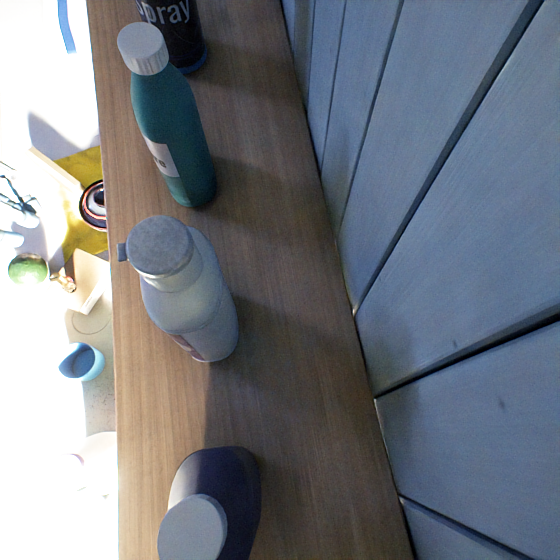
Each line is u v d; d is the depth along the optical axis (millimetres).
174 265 277
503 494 226
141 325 483
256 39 614
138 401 457
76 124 1194
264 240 517
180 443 444
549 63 145
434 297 261
